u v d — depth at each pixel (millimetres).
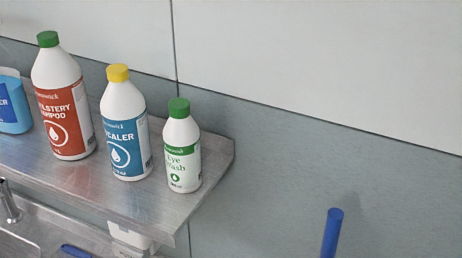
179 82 852
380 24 619
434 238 774
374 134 719
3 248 1393
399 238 808
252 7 692
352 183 788
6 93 862
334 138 755
